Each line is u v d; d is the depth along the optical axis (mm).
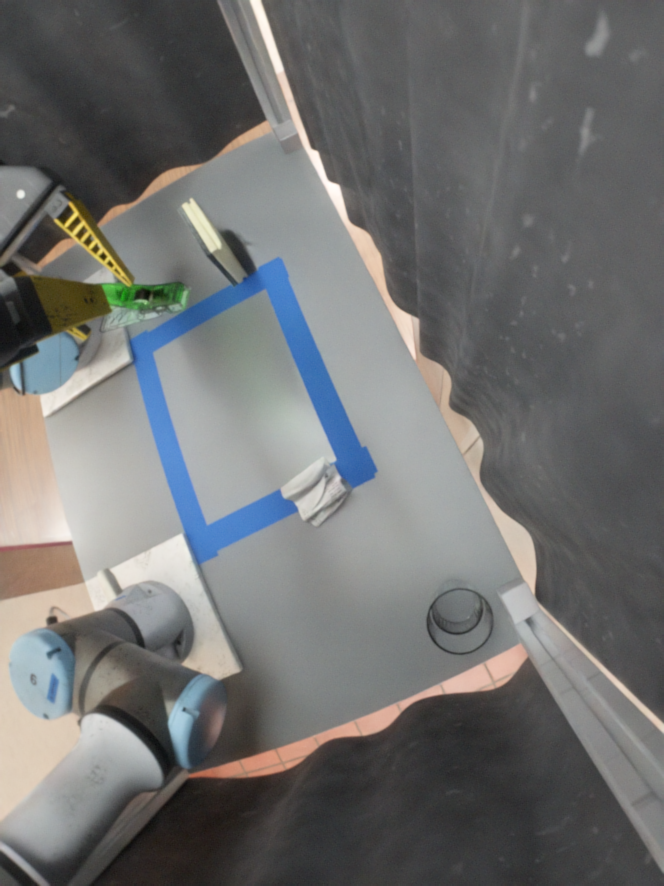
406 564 494
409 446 521
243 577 493
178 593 478
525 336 210
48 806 164
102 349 545
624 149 84
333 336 550
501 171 134
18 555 801
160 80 447
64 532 1212
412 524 503
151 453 525
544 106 94
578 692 263
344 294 562
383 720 1097
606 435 150
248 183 605
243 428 529
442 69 141
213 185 608
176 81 466
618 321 128
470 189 200
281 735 453
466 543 497
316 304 560
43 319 153
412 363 541
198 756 292
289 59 380
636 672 222
